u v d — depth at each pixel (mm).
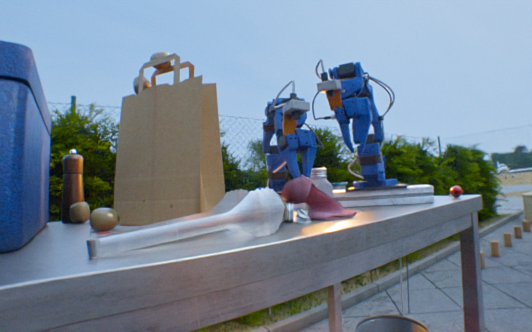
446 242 3371
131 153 560
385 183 659
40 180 459
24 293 184
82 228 508
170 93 541
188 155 506
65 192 618
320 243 356
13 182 296
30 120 342
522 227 3719
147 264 238
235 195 420
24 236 313
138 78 587
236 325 1684
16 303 181
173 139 524
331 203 536
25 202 321
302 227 417
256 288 315
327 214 487
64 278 200
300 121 538
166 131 532
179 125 524
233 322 1727
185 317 265
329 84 486
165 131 533
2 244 283
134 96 583
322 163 2414
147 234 289
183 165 507
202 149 549
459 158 4176
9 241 288
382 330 867
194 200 489
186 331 264
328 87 487
